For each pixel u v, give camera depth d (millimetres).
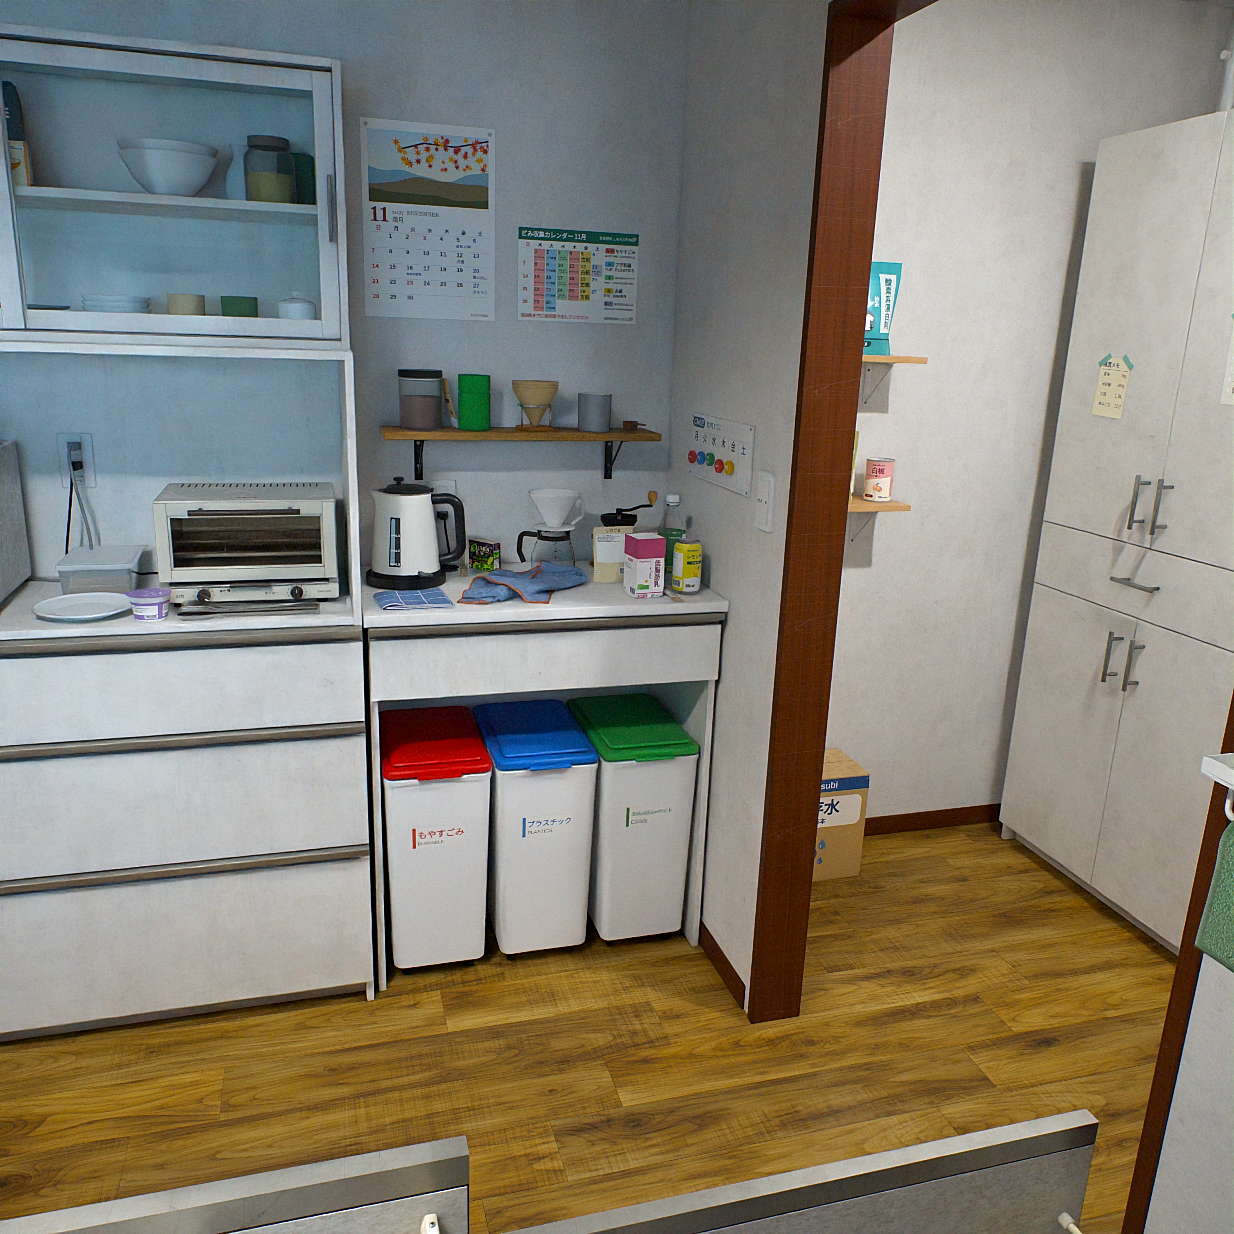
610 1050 2171
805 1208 1120
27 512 2250
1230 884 956
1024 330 2849
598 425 2440
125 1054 2108
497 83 2305
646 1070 2116
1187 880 2472
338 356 1923
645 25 2361
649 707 2617
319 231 2001
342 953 2232
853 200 1832
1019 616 3105
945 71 2589
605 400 2431
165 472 2307
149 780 2016
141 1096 1996
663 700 2682
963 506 2946
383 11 2205
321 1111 1975
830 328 1885
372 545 2328
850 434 1953
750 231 2109
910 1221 1171
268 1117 1955
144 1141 1887
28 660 1895
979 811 3256
